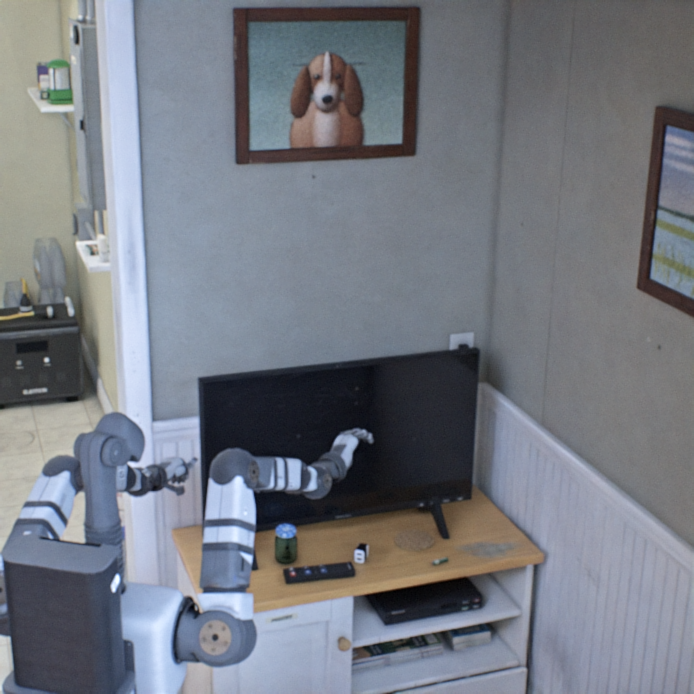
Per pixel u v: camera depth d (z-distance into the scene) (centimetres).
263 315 292.1
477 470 329.2
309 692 281.9
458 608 296.2
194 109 269.2
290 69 272.6
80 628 185.4
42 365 516.4
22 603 186.5
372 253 296.5
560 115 268.6
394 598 295.1
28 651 189.5
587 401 269.9
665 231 232.0
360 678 295.2
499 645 309.9
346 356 303.8
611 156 249.9
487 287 311.2
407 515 308.7
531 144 283.2
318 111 278.3
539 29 273.9
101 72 269.3
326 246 291.6
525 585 295.9
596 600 274.2
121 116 262.7
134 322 279.7
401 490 297.3
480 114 293.9
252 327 292.1
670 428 239.0
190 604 206.7
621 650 265.4
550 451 286.3
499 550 291.9
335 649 280.1
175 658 204.8
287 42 270.3
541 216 282.0
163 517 300.7
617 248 251.2
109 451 194.2
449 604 294.6
